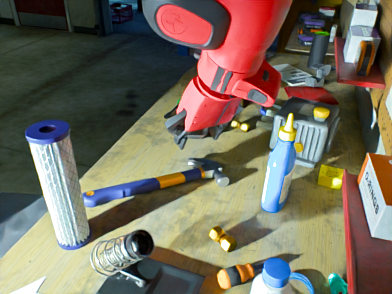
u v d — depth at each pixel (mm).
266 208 744
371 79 829
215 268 624
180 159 912
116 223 712
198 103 546
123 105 3204
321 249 667
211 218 731
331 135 864
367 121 1033
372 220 406
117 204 760
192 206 761
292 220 732
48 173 557
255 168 886
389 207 374
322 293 587
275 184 701
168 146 964
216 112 580
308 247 671
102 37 5090
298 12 2634
